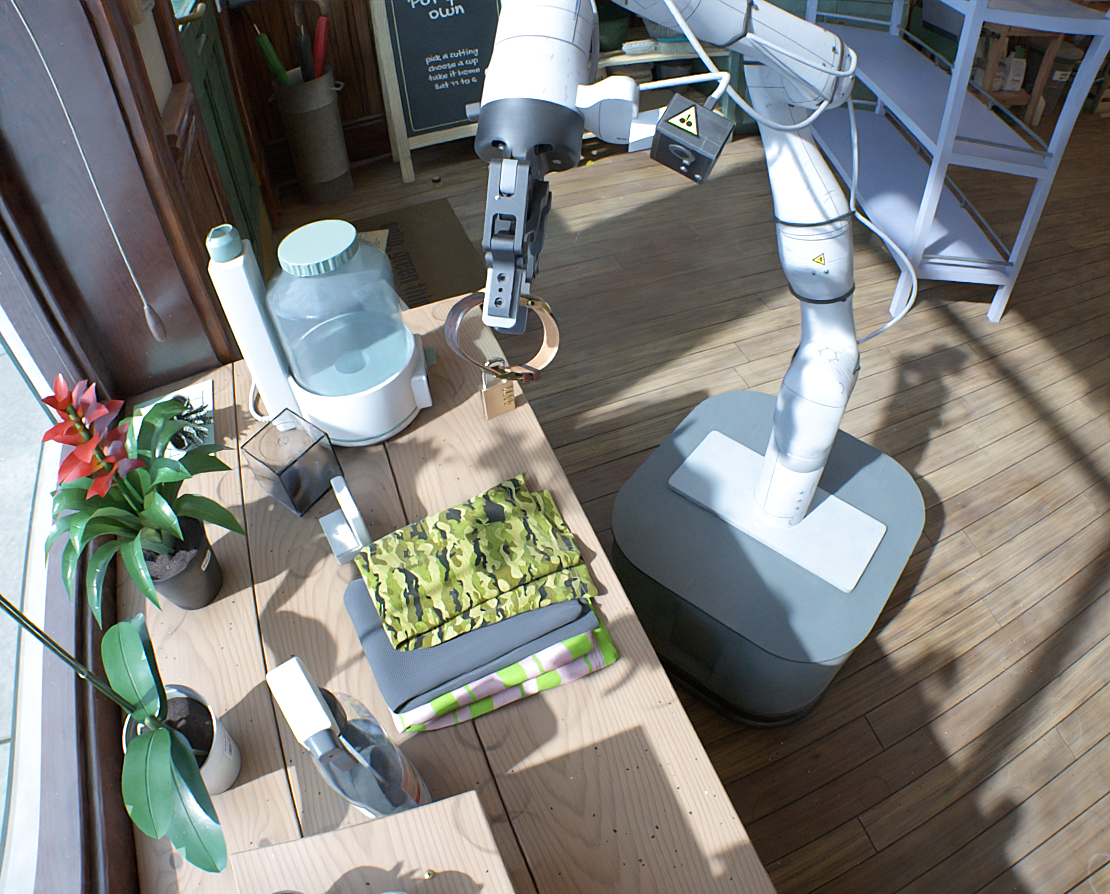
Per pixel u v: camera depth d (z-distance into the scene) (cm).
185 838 46.8
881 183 210.6
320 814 57.3
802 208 72.7
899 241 186.6
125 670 51.5
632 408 170.1
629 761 60.5
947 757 109.0
